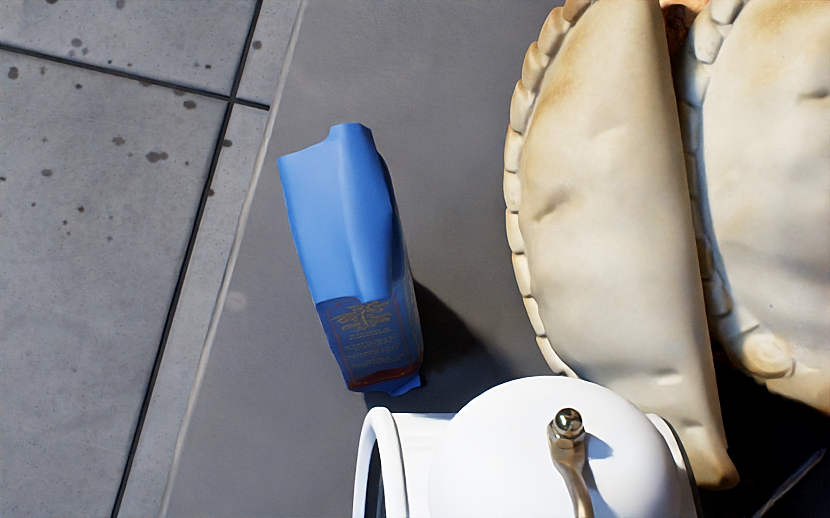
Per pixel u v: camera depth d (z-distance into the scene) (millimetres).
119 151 1133
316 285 464
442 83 589
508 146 567
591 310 524
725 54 538
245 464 566
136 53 1145
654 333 520
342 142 466
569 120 531
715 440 522
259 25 1147
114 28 1149
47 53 1148
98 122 1137
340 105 588
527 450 430
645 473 431
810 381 529
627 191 523
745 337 536
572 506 423
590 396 442
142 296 1114
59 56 1147
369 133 470
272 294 576
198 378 572
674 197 526
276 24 1146
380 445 465
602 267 522
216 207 1124
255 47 1143
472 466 430
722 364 568
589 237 524
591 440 434
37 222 1125
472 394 568
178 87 1142
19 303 1115
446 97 588
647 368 523
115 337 1109
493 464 429
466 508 428
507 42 591
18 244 1122
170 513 563
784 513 559
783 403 565
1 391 1104
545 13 593
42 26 1151
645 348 521
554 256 529
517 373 569
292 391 570
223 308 576
